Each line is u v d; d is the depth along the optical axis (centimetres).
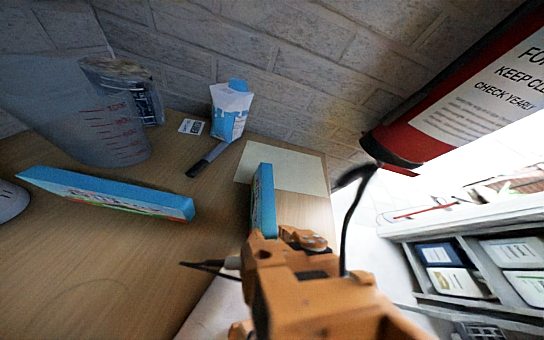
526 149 217.9
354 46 27.4
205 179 28.3
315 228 28.4
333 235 28.6
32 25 21.5
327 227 29.4
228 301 17.5
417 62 28.6
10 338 12.6
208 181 28.2
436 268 113.3
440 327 103.8
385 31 25.4
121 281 16.6
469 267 104.0
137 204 17.3
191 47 30.2
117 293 16.0
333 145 48.4
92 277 16.2
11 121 23.1
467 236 103.7
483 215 86.7
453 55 27.1
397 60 28.5
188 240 21.0
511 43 17.8
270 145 41.4
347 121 40.5
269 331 5.9
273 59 30.6
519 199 78.5
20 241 16.3
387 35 25.8
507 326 76.3
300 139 47.6
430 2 22.6
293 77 32.7
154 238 20.0
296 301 6.6
